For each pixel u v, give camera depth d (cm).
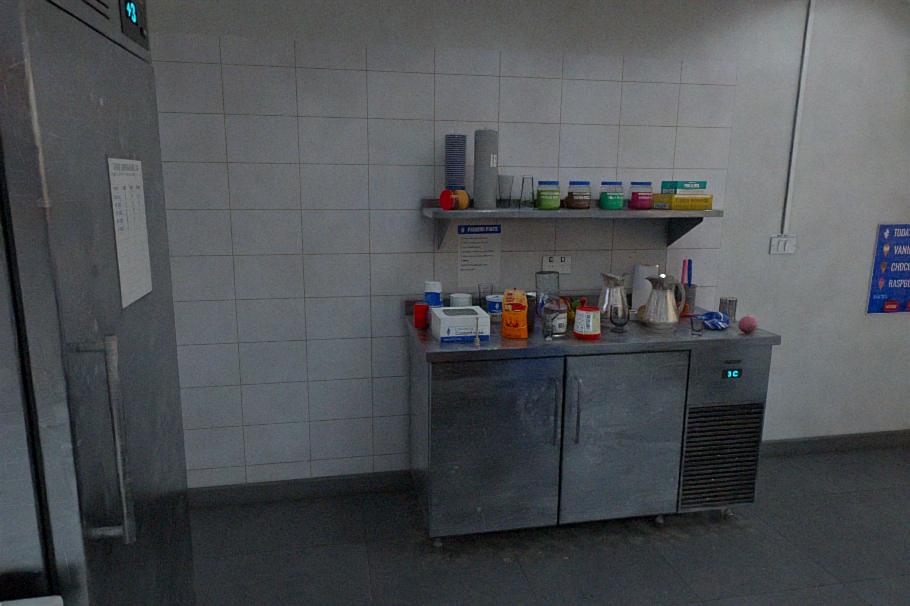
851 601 227.8
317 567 243.6
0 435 97.2
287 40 256.6
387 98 268.8
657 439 254.2
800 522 279.5
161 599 145.1
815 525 277.2
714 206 309.5
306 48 258.6
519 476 244.9
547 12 275.2
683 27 288.7
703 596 229.1
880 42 310.0
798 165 314.3
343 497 296.7
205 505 286.5
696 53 292.4
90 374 106.4
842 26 304.4
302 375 284.9
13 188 91.1
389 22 263.1
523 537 265.0
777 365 335.1
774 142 309.2
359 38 261.9
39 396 97.3
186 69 251.4
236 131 259.5
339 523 274.4
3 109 88.9
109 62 120.5
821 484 314.7
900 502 298.3
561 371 239.7
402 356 292.6
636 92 290.3
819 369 340.9
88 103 109.2
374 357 290.0
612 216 266.3
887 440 358.1
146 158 142.6
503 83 277.4
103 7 119.4
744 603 225.7
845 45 306.6
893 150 323.4
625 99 289.9
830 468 332.3
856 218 327.0
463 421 235.6
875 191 326.1
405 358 293.1
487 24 271.1
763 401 261.0
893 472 328.8
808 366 339.1
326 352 285.0
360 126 268.8
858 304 337.7
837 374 343.9
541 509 249.7
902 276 338.7
